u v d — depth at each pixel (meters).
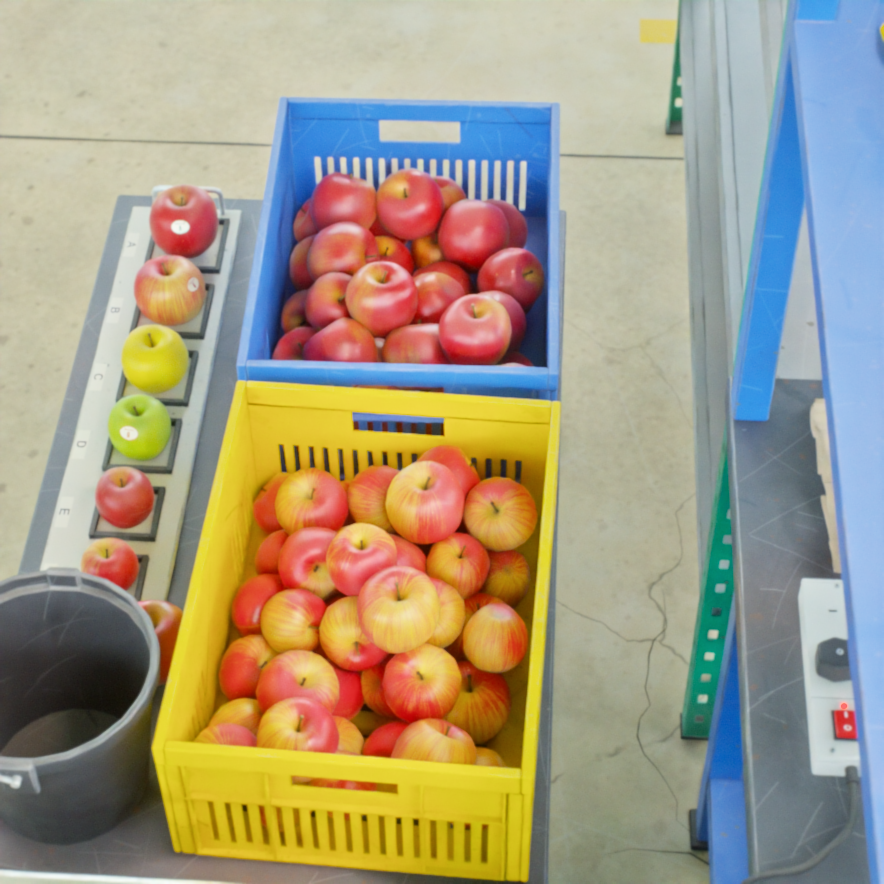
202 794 1.869
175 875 1.942
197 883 1.713
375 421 2.199
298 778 1.859
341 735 1.954
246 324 2.185
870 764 1.160
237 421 2.087
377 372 2.139
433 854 1.937
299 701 1.877
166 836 1.972
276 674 1.925
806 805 1.722
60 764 1.802
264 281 2.281
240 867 1.947
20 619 1.974
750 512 1.951
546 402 2.098
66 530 2.230
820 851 1.682
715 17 2.767
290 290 2.491
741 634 1.853
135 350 2.328
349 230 2.352
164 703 1.841
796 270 2.408
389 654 2.005
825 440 1.991
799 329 2.338
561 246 2.562
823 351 1.407
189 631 1.899
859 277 1.445
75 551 2.209
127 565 2.135
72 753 1.801
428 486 2.046
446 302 2.294
